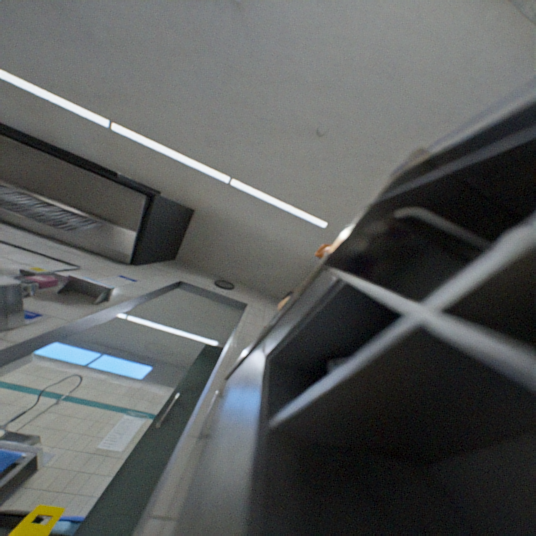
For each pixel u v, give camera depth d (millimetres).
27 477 1520
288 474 303
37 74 1600
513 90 1586
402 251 534
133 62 1552
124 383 2572
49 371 2345
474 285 191
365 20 1414
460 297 198
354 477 341
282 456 326
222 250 2373
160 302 2528
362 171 1907
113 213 1904
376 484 345
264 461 307
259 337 722
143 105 1687
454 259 543
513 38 1442
